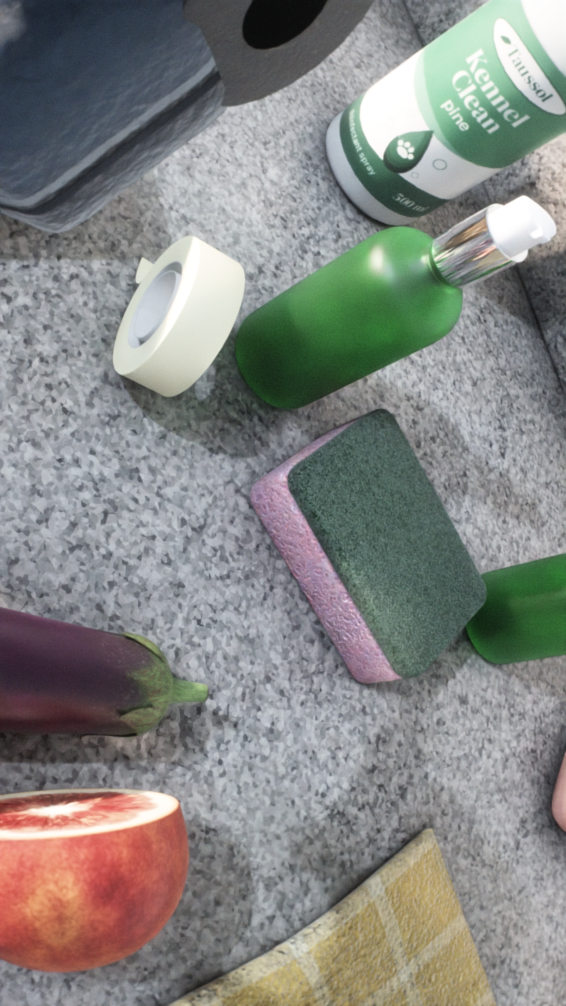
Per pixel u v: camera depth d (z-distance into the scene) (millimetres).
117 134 51
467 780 398
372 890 343
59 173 50
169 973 288
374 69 488
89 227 341
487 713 416
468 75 365
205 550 340
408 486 370
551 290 509
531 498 476
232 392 366
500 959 386
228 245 384
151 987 282
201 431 352
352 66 475
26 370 311
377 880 346
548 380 515
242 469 360
